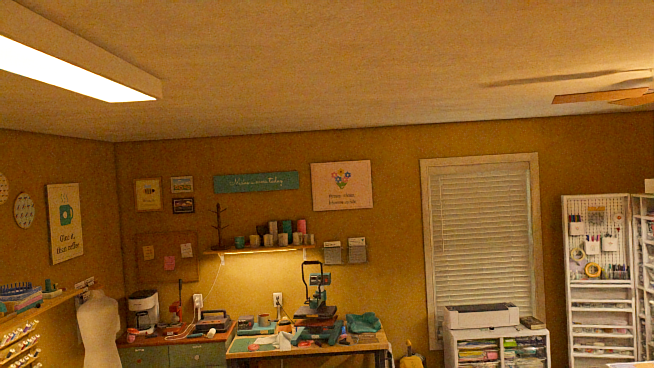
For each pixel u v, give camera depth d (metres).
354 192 4.363
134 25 1.099
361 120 3.680
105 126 3.075
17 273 2.919
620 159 4.386
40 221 3.180
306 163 4.371
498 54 1.634
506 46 1.524
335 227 4.390
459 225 4.441
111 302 3.334
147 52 1.339
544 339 4.041
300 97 2.332
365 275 4.405
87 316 3.171
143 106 2.325
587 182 4.391
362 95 2.387
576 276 4.008
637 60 1.899
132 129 3.352
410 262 4.404
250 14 1.069
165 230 4.383
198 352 3.946
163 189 4.371
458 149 4.375
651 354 3.755
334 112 3.045
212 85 1.886
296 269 4.400
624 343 4.005
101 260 3.987
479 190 4.436
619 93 2.135
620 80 2.408
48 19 1.027
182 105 2.367
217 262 4.394
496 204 4.440
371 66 1.705
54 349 3.254
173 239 4.378
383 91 2.299
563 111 3.948
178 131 3.695
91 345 3.213
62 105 2.158
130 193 4.371
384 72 1.829
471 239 4.444
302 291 4.406
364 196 4.364
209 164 4.367
